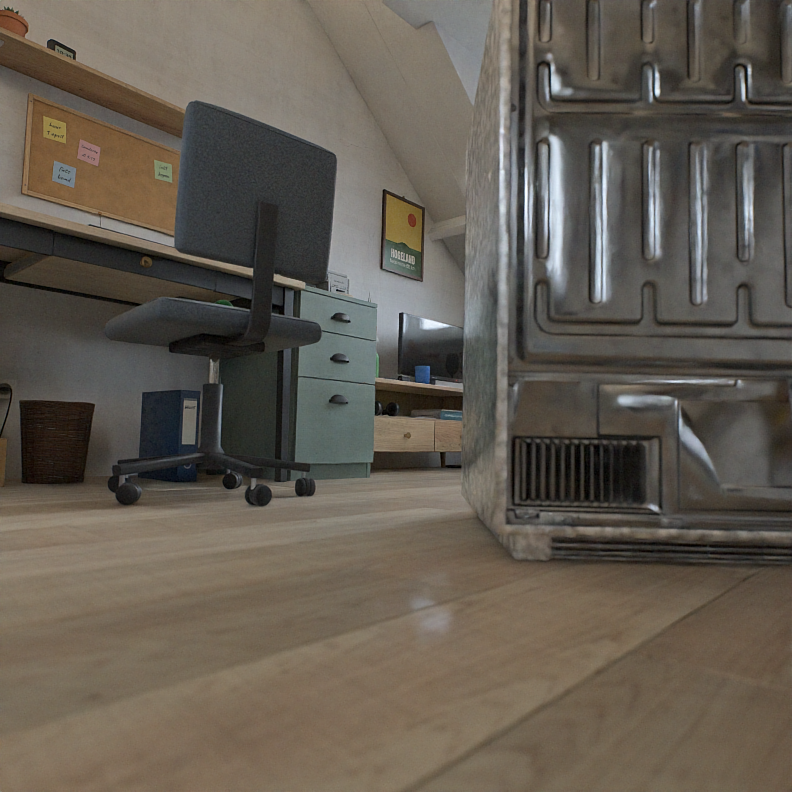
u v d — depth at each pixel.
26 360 2.132
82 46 2.302
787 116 0.885
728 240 0.873
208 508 1.382
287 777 0.300
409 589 0.680
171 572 0.736
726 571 0.819
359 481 2.356
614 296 0.870
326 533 1.065
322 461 2.380
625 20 0.899
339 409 2.454
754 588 0.724
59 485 1.876
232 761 0.313
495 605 0.622
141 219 2.441
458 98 3.164
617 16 0.899
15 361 2.106
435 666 0.451
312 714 0.368
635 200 0.879
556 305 0.871
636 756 0.328
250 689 0.402
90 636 0.499
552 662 0.465
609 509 0.856
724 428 0.842
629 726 0.363
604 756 0.328
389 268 3.512
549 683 0.424
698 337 0.871
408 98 3.292
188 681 0.413
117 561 0.792
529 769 0.313
